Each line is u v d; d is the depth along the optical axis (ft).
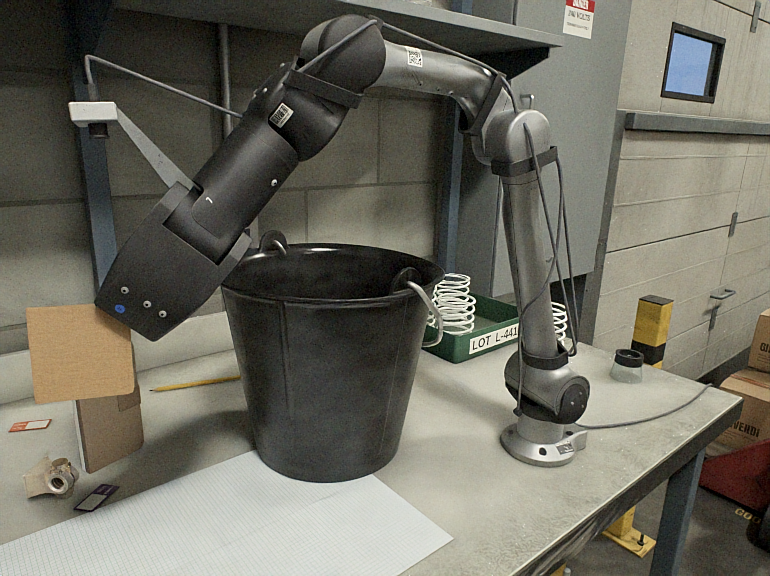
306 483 2.301
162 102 3.143
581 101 4.875
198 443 2.576
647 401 3.103
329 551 1.934
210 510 2.124
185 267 1.522
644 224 6.498
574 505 2.215
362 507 2.164
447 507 2.183
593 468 2.465
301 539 1.987
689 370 8.686
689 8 6.274
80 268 3.075
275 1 2.554
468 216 4.780
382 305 2.014
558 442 2.524
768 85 8.375
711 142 7.165
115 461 2.422
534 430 2.501
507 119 1.955
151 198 3.229
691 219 7.340
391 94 4.166
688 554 5.950
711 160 7.301
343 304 1.945
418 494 2.256
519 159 1.973
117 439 2.412
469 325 4.211
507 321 3.785
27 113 2.752
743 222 8.682
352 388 2.122
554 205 4.990
